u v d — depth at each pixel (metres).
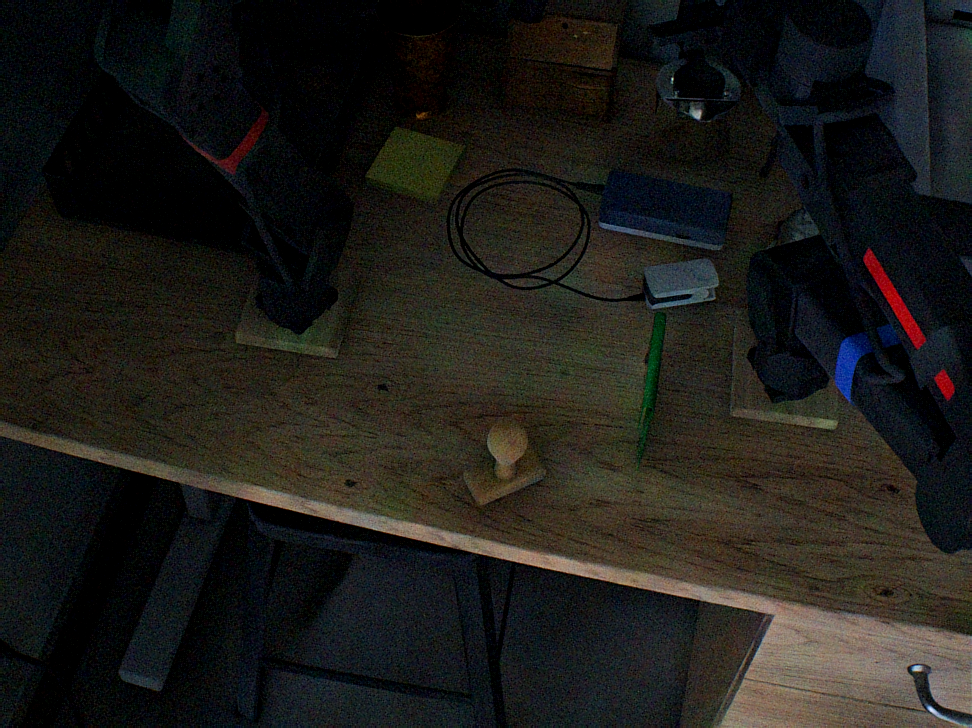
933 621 0.955
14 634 1.508
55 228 1.268
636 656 1.705
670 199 1.223
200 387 1.136
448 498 1.053
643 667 1.694
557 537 1.025
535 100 1.334
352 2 1.423
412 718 1.660
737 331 1.138
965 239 0.960
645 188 1.234
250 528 1.373
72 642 1.693
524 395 1.119
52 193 1.247
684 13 1.022
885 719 1.126
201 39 0.833
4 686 1.500
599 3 1.297
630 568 1.003
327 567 1.816
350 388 1.130
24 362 1.159
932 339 0.815
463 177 1.295
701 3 1.024
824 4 0.915
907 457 0.878
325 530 1.336
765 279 1.022
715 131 1.249
